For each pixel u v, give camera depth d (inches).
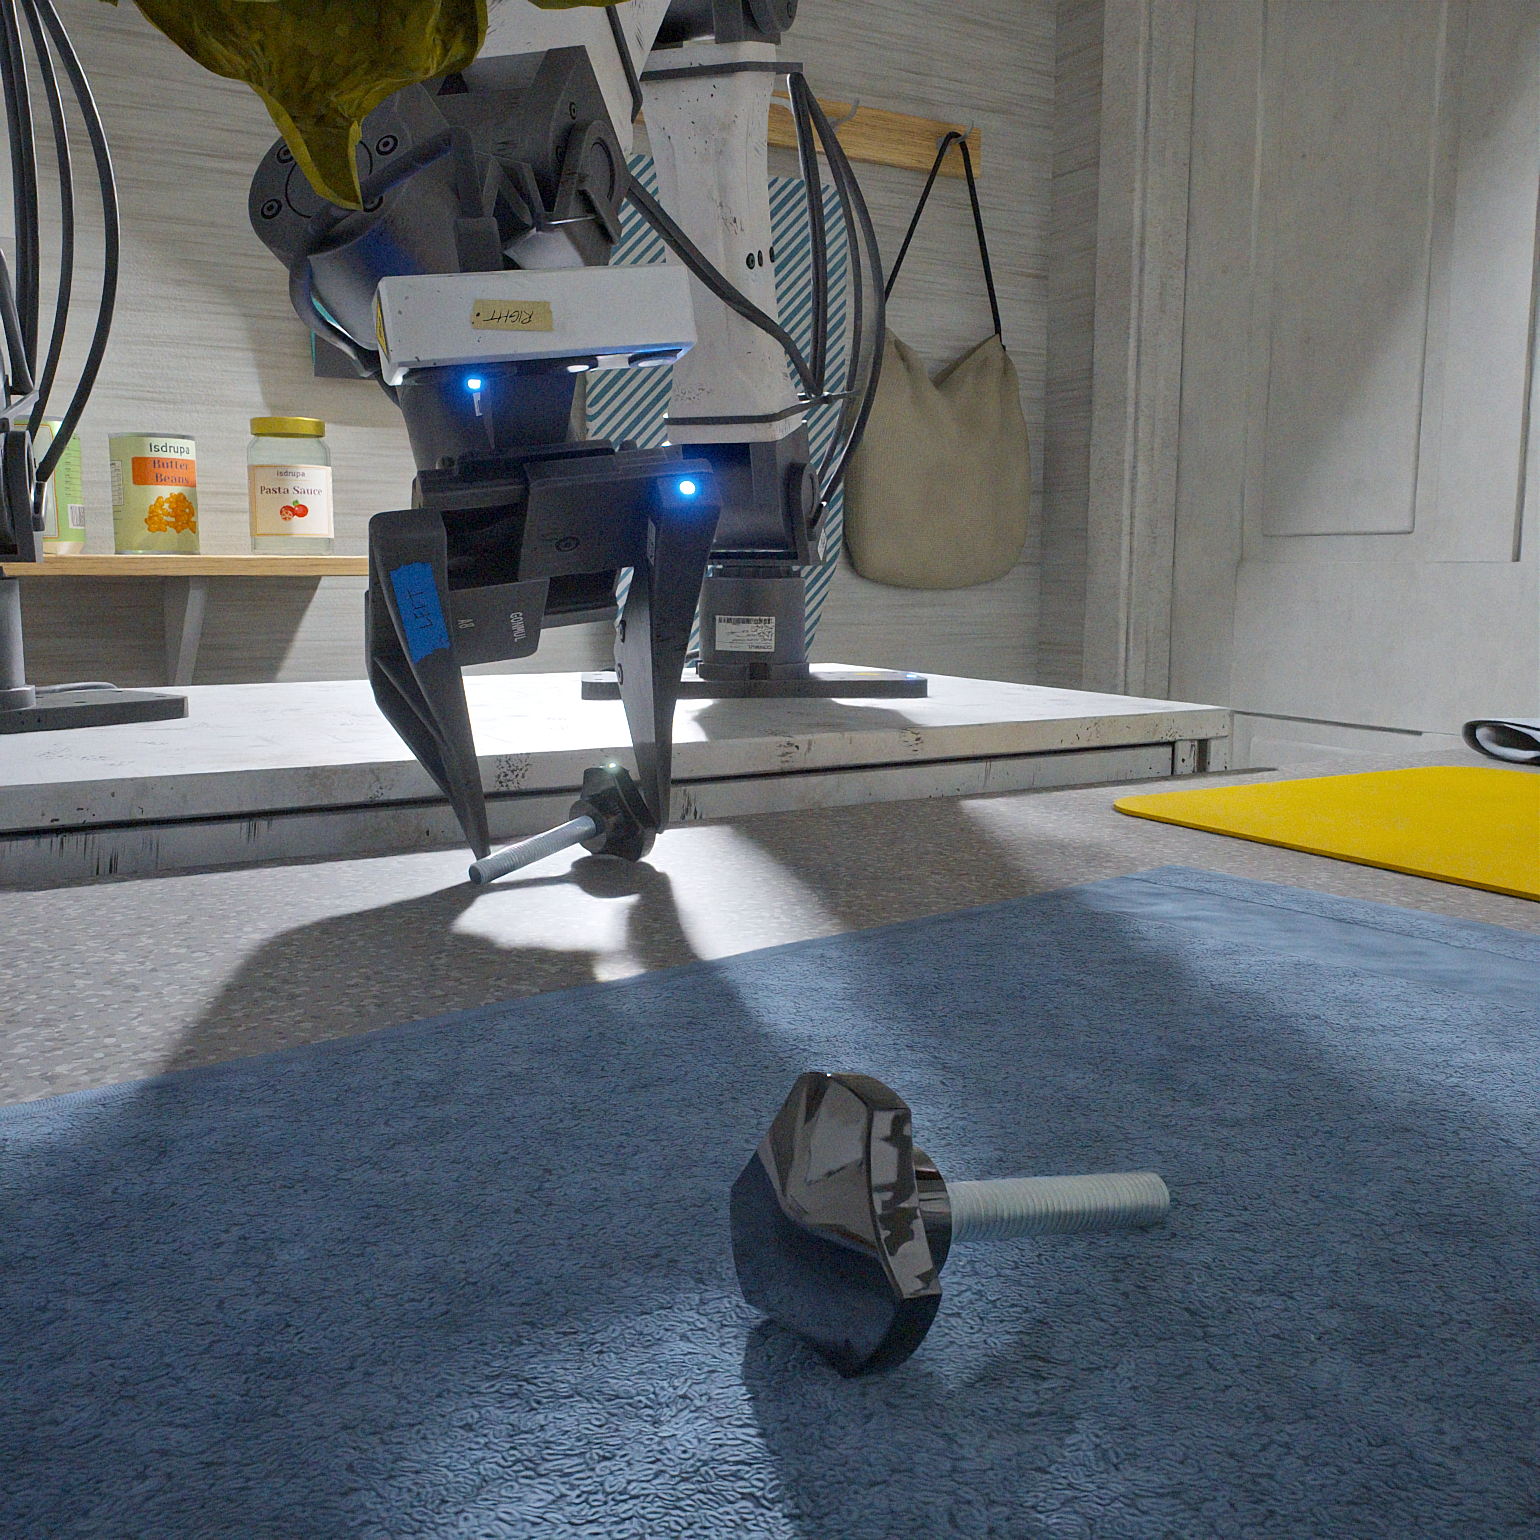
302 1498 6.23
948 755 27.34
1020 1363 7.31
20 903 17.74
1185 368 71.79
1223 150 68.88
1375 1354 7.41
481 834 19.01
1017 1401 6.98
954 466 71.47
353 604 60.59
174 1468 6.43
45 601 54.87
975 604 76.71
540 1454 6.55
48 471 27.44
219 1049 12.46
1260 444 68.54
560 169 20.69
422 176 17.62
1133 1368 7.27
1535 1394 7.06
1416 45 60.00
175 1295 7.95
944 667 76.19
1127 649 73.28
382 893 18.37
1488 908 17.83
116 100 54.08
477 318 16.22
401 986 14.34
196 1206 9.05
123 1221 8.84
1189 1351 7.43
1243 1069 11.60
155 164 54.98
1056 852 21.19
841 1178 7.10
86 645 55.75
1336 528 64.89
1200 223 70.38
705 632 33.21
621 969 14.98
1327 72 63.78
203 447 56.99
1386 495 62.58
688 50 28.20
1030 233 75.63
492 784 22.88
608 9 22.55
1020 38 73.87
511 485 17.95
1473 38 57.73
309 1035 12.84
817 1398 6.98
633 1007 13.08
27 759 22.06
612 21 22.68
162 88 54.79
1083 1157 9.86
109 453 52.79
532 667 64.85
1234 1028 12.63
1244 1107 10.78
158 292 55.55
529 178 19.91
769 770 25.42
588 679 32.75
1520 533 57.71
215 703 30.91
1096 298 72.82
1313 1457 6.55
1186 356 71.68
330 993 14.10
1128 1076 11.43
